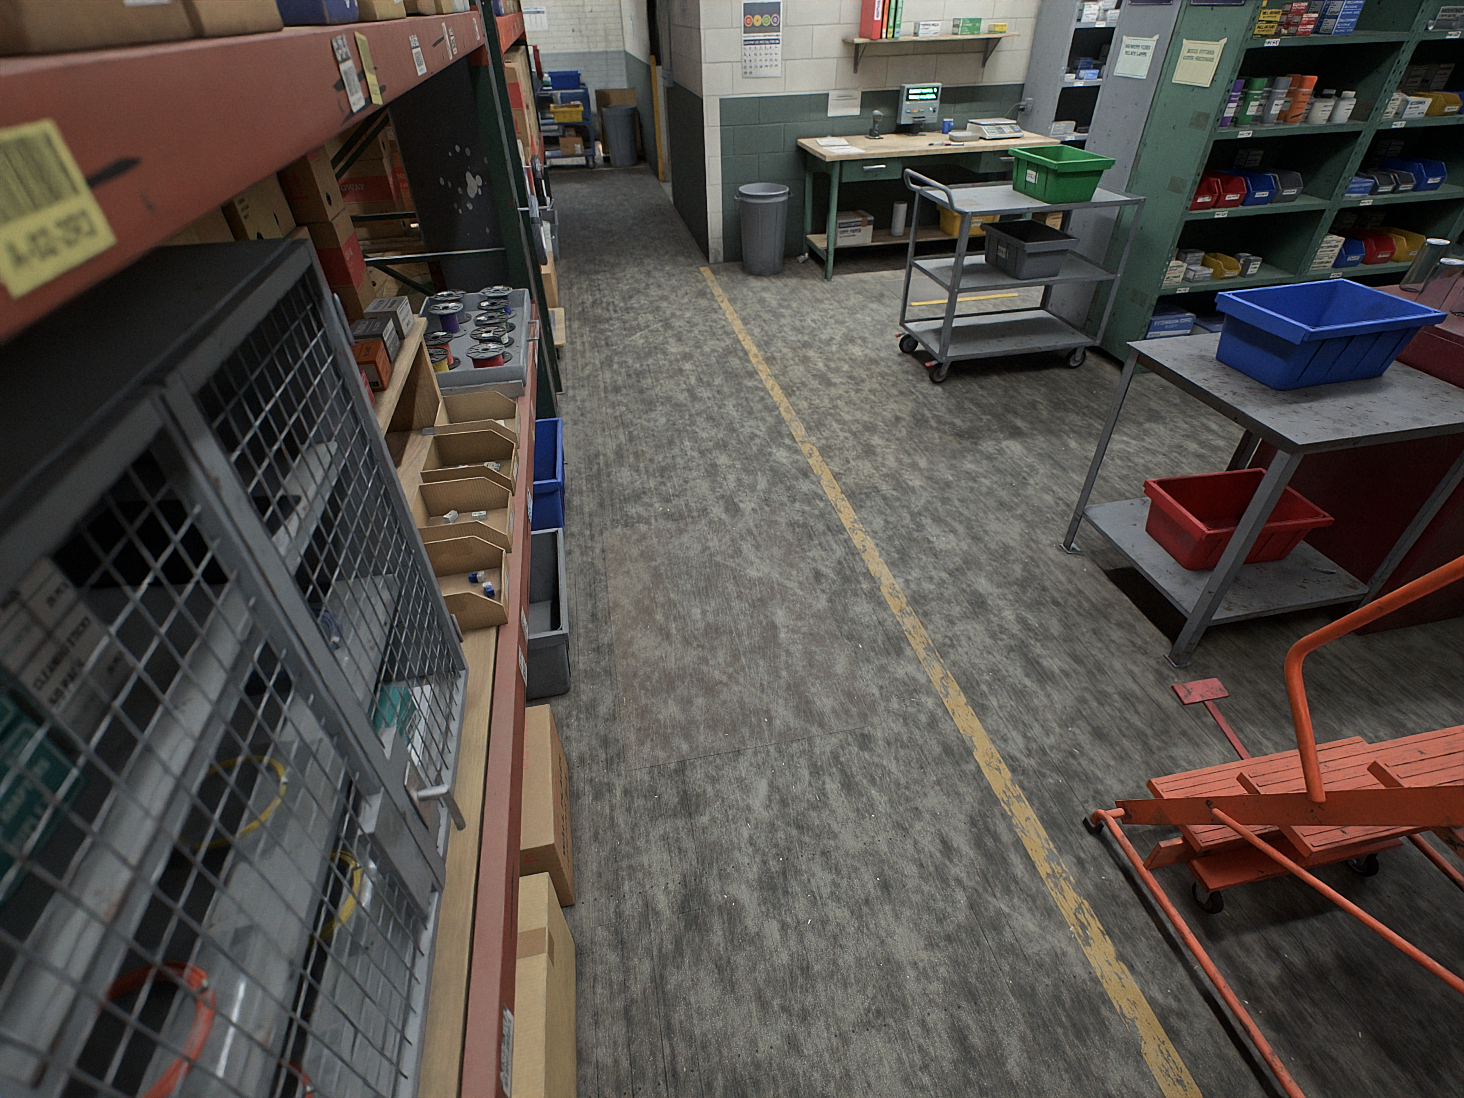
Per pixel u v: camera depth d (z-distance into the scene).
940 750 2.104
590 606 2.640
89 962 0.432
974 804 1.962
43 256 0.317
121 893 0.465
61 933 0.446
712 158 5.529
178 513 0.810
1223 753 2.073
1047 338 4.132
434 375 2.053
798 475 3.328
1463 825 1.057
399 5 1.173
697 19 5.076
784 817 1.943
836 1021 1.554
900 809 1.955
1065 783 2.007
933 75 5.482
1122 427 3.620
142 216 0.394
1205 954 1.557
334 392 0.844
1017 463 3.368
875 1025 1.547
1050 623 2.514
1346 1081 1.449
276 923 0.677
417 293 3.851
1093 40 5.541
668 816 1.954
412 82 1.158
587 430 3.724
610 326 4.907
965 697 2.259
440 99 2.689
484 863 1.042
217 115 0.495
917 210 3.972
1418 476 2.180
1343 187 3.634
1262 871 1.661
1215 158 3.872
